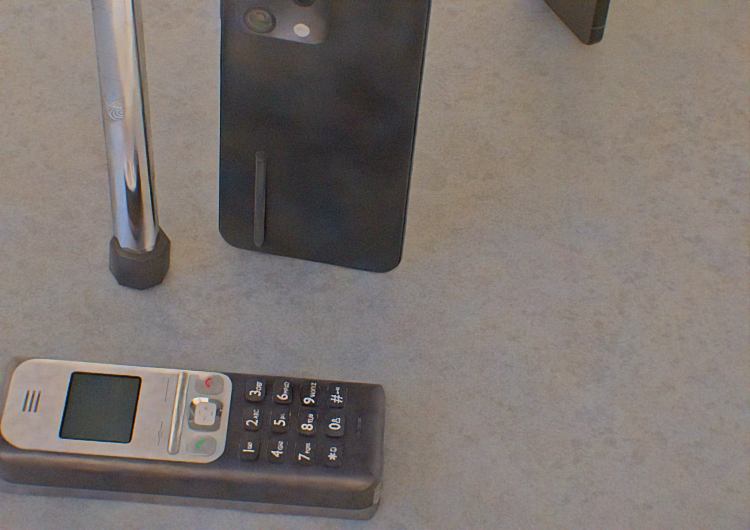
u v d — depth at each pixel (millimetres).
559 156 794
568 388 702
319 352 705
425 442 678
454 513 657
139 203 700
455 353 710
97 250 735
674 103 824
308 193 709
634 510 663
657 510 664
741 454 685
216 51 827
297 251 733
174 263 733
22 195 754
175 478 636
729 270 752
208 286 726
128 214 702
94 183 762
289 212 718
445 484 665
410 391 695
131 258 709
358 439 646
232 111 686
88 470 635
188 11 845
